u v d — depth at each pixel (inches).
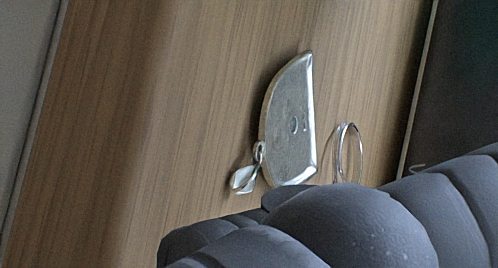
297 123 8.65
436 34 11.52
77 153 6.82
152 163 6.80
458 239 4.11
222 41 7.50
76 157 6.82
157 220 6.94
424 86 11.38
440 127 11.13
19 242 6.83
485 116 10.98
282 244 3.80
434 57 11.43
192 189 7.34
